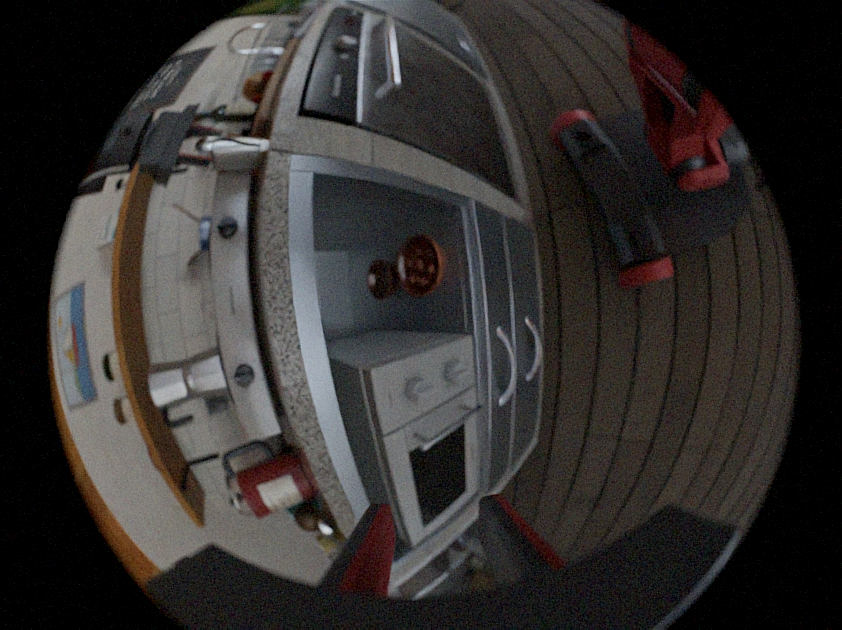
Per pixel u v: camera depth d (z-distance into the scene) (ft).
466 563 4.541
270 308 0.668
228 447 2.011
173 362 0.860
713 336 1.138
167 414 0.753
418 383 1.181
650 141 0.721
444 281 1.769
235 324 0.913
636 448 1.992
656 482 1.682
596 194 1.513
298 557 2.458
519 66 1.669
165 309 1.458
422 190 1.226
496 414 1.853
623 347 2.090
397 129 1.021
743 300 0.688
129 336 0.900
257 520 2.128
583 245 2.213
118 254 0.605
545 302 2.743
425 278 1.787
